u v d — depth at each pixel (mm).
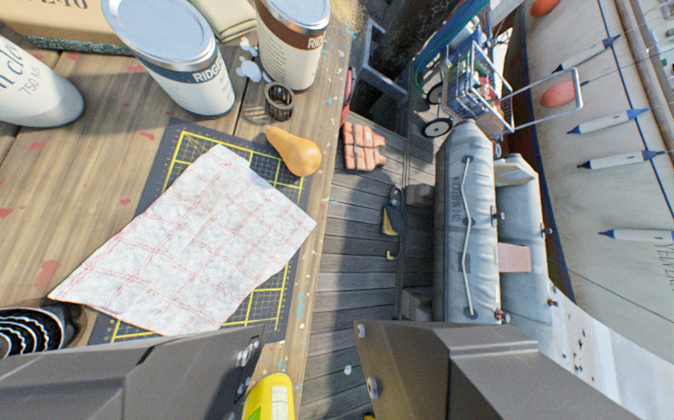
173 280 201
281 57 236
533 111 2642
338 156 1248
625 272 1966
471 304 865
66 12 169
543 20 2657
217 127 245
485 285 863
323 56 345
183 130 224
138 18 146
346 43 378
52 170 174
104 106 196
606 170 1946
